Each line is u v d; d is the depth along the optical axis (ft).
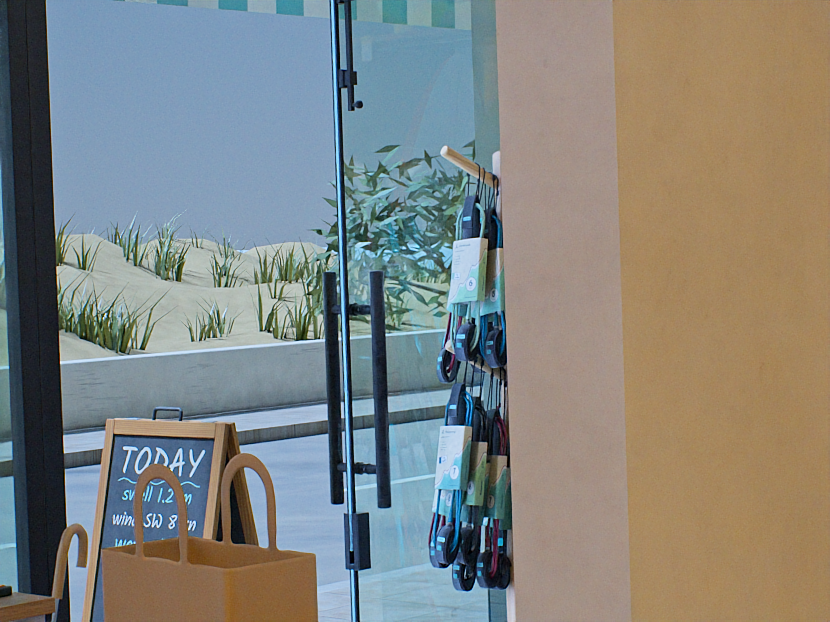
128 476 22.239
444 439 17.713
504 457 17.739
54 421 15.273
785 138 6.023
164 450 21.984
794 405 6.055
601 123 5.427
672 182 5.588
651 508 5.509
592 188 5.456
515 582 5.695
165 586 6.809
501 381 17.862
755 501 5.894
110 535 22.243
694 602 5.660
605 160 5.424
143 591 6.904
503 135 5.648
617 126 5.399
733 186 5.814
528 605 5.668
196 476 21.635
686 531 5.632
